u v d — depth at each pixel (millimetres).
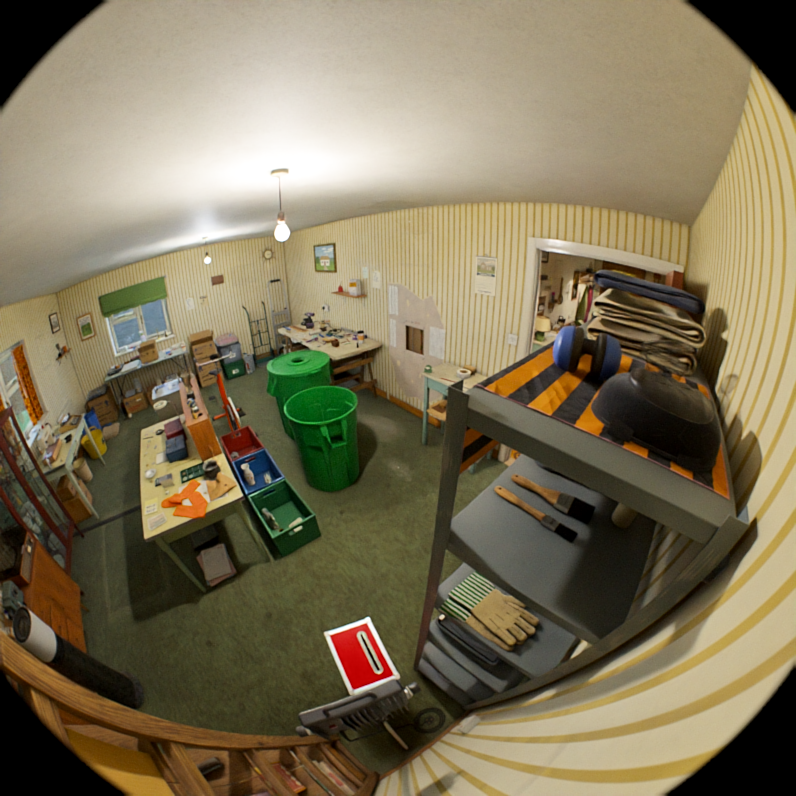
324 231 3970
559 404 382
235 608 1479
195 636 1206
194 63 198
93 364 3299
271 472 2756
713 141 212
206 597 1502
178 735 126
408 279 3074
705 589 156
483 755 289
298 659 1231
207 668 1026
